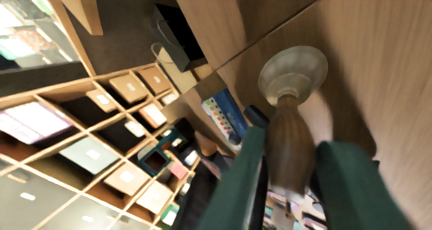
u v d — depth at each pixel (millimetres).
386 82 98
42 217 741
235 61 161
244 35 133
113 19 359
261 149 51
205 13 140
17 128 753
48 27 913
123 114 1163
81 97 1178
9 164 677
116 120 1262
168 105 404
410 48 81
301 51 109
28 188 716
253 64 150
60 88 877
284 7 102
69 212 827
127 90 1235
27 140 774
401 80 93
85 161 934
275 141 51
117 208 1034
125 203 1153
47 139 909
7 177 668
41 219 737
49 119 856
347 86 114
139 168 1243
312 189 110
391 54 87
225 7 125
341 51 100
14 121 748
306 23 101
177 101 344
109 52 835
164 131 1717
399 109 104
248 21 122
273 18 110
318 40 104
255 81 164
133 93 1275
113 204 1040
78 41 621
